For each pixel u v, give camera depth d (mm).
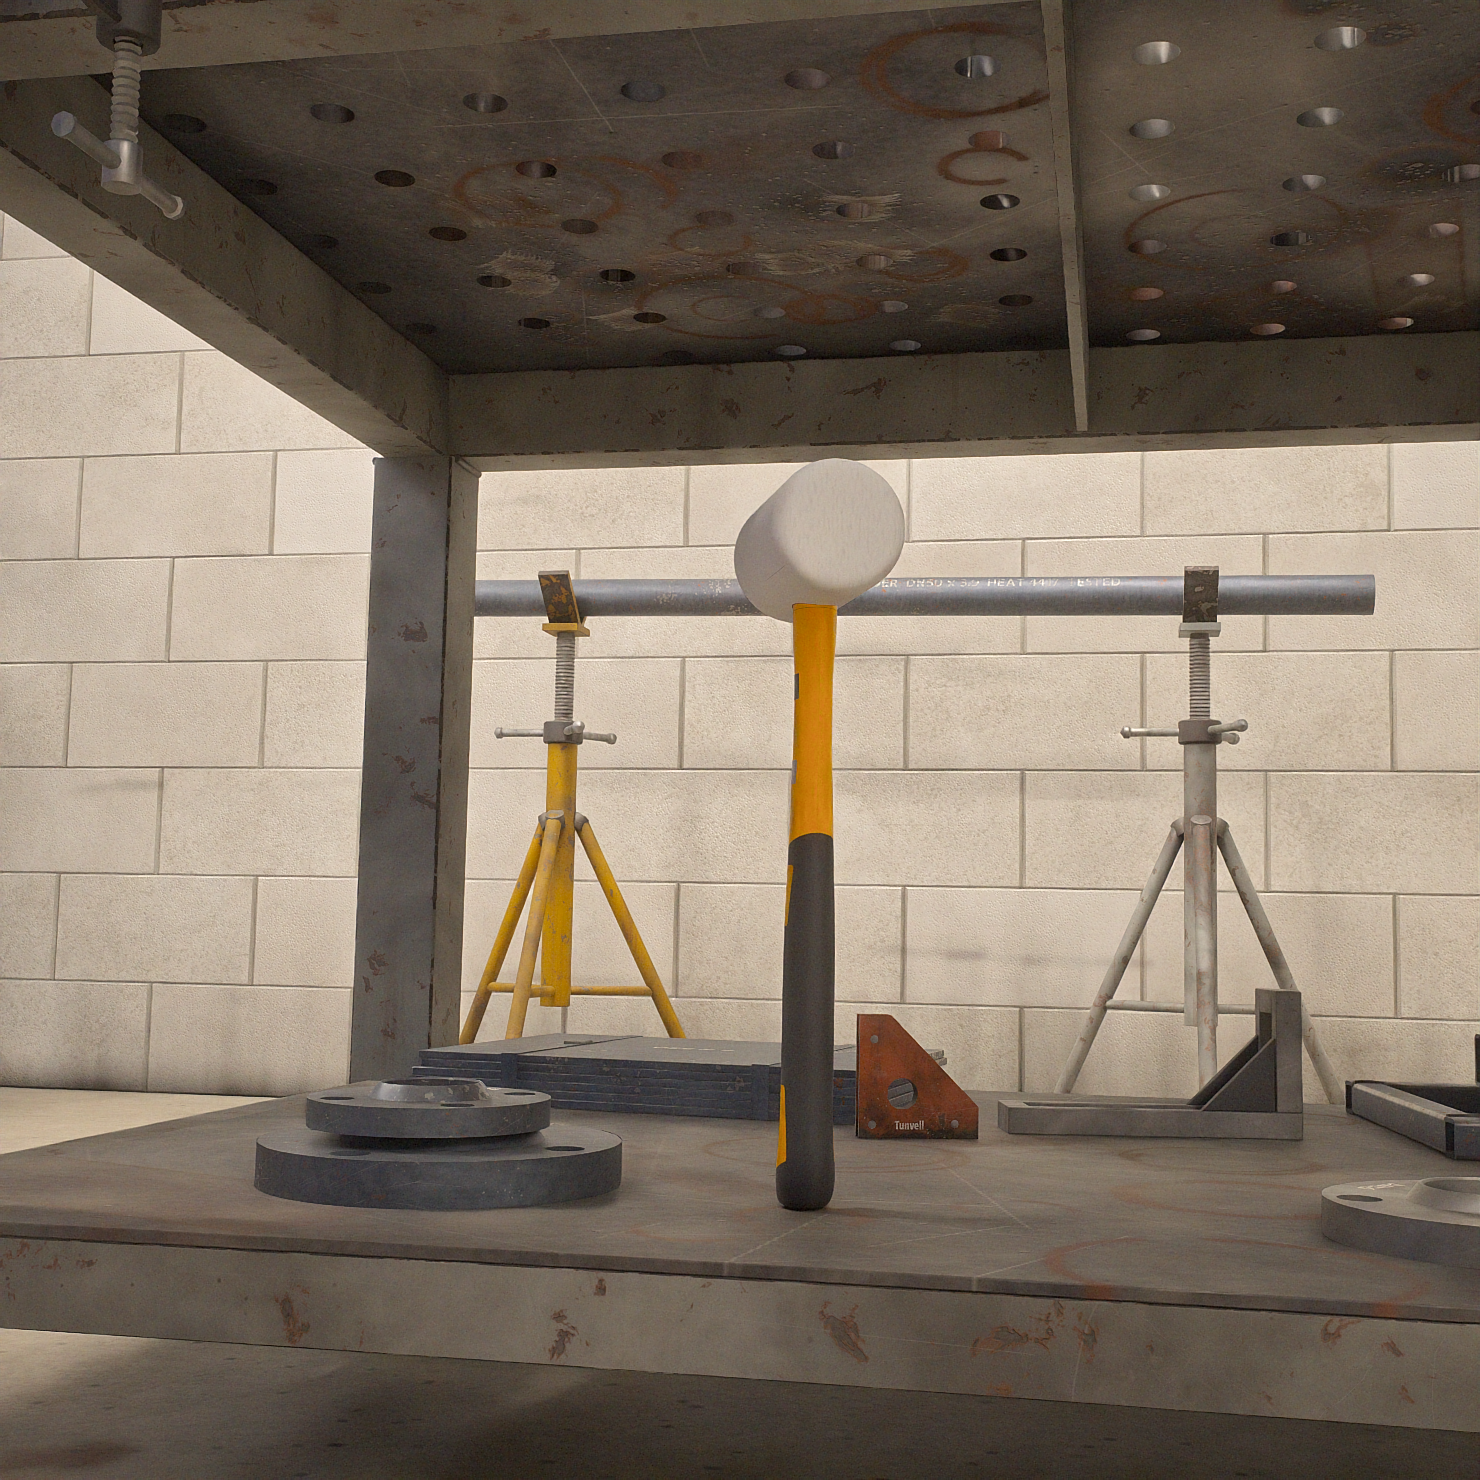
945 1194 949
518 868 3312
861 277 1402
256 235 1294
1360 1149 1190
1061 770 3138
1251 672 3089
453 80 1087
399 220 1307
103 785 3492
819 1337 737
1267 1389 702
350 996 3352
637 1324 752
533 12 842
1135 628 3135
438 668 1632
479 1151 912
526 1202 884
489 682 3358
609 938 3265
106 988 3449
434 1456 1152
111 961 3452
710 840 3246
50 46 887
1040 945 3114
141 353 3569
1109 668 3137
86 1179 945
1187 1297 711
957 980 3136
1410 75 1058
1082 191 1231
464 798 1682
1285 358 1519
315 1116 925
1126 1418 1274
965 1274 732
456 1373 1361
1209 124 1126
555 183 1235
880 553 877
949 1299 728
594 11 840
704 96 1101
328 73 1082
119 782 3486
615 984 3255
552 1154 906
